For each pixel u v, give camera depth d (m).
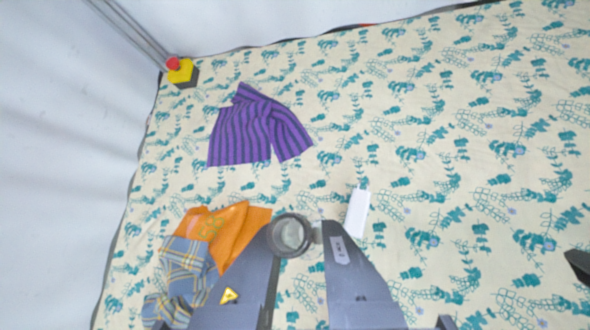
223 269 0.459
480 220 0.399
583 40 0.454
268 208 0.501
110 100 0.590
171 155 0.623
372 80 0.543
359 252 0.138
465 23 0.531
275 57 0.645
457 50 0.514
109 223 0.567
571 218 0.369
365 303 0.102
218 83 0.668
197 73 0.690
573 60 0.446
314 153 0.519
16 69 0.419
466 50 0.509
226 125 0.584
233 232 0.479
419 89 0.506
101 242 0.557
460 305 0.368
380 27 0.588
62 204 0.472
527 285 0.356
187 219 0.513
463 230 0.400
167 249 0.505
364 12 0.577
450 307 0.370
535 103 0.438
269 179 0.526
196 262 0.478
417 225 0.420
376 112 0.514
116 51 0.611
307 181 0.501
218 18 0.606
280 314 0.429
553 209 0.378
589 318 0.328
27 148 0.427
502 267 0.371
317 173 0.502
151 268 0.527
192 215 0.509
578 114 0.414
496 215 0.395
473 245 0.390
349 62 0.577
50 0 0.477
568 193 0.380
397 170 0.461
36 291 0.434
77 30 0.519
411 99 0.503
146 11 0.592
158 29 0.649
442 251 0.398
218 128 0.606
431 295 0.382
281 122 0.559
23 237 0.421
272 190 0.515
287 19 0.599
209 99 0.656
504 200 0.400
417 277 0.395
